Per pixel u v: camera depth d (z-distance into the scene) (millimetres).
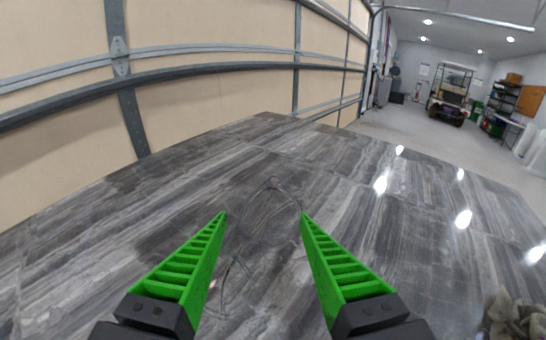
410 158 568
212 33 752
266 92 1219
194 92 820
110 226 297
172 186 426
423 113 4775
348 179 460
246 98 1102
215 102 939
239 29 854
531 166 1697
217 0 681
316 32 1400
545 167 1486
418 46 5844
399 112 4413
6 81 218
